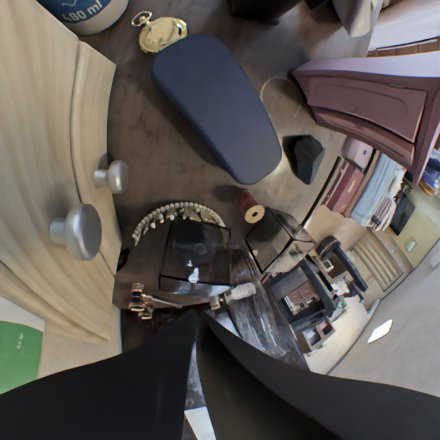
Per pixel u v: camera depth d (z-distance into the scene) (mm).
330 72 60
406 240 1987
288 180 211
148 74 77
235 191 198
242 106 97
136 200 161
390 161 884
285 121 146
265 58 87
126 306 336
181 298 375
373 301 2877
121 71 62
